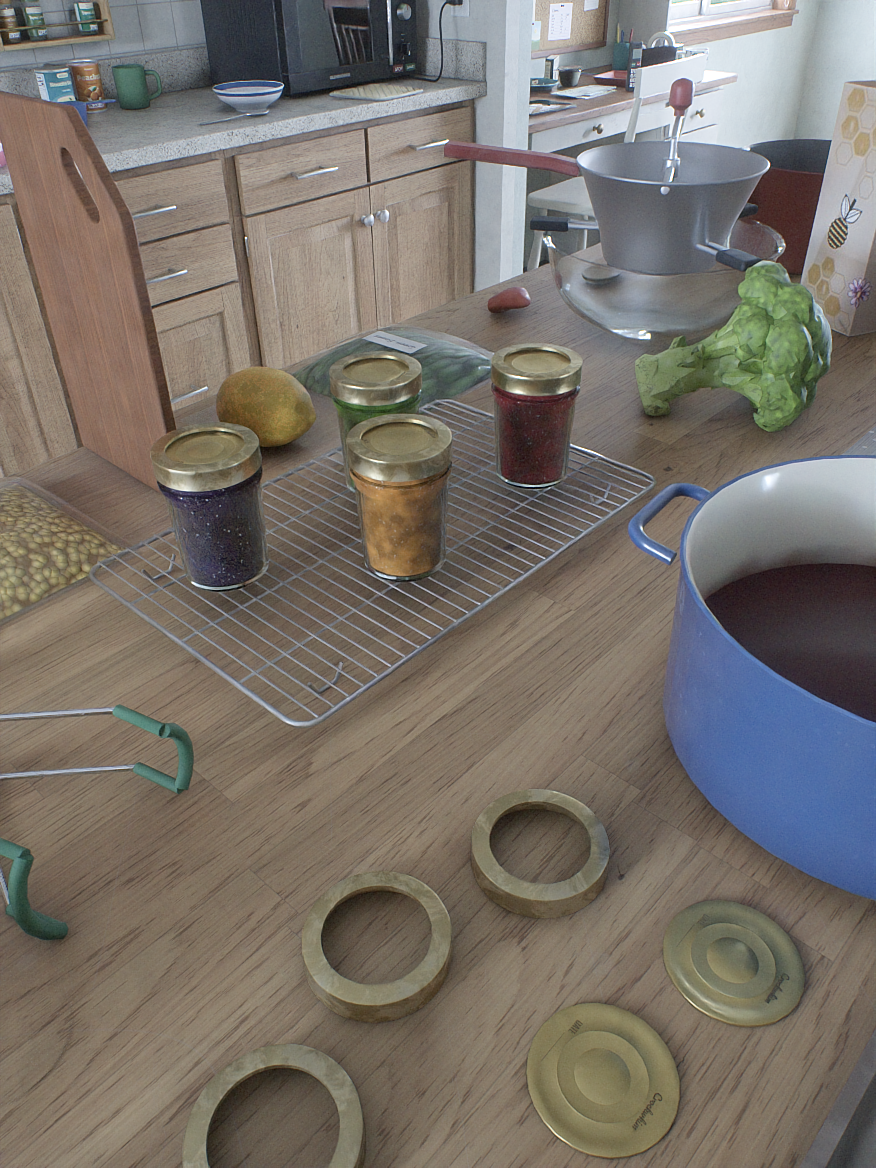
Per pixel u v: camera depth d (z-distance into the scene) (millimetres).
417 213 2754
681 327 1101
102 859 494
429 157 2699
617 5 3968
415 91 2535
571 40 3823
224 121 2256
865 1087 369
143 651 633
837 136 1012
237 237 2349
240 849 497
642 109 3448
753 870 481
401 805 520
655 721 570
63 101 2285
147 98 2421
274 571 707
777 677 416
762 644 556
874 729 392
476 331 1103
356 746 557
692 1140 376
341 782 535
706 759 490
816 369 826
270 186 2338
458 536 742
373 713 580
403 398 701
